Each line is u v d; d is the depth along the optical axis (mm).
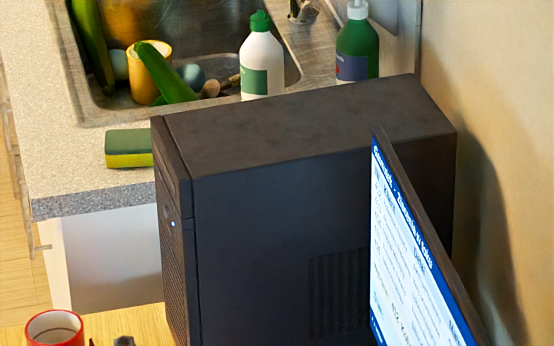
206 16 2944
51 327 2167
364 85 2132
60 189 2296
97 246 2349
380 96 2105
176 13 2927
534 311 1975
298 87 2529
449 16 2138
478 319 1546
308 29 2701
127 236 2352
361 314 2143
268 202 1998
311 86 2531
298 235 2040
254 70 2291
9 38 2708
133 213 2332
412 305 1778
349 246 2074
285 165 1975
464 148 2160
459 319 1581
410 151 2020
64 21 2752
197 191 1957
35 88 2556
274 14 2753
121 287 2400
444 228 2105
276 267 2058
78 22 2835
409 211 1733
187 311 2057
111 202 2312
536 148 1880
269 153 1989
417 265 1729
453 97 2175
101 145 2398
